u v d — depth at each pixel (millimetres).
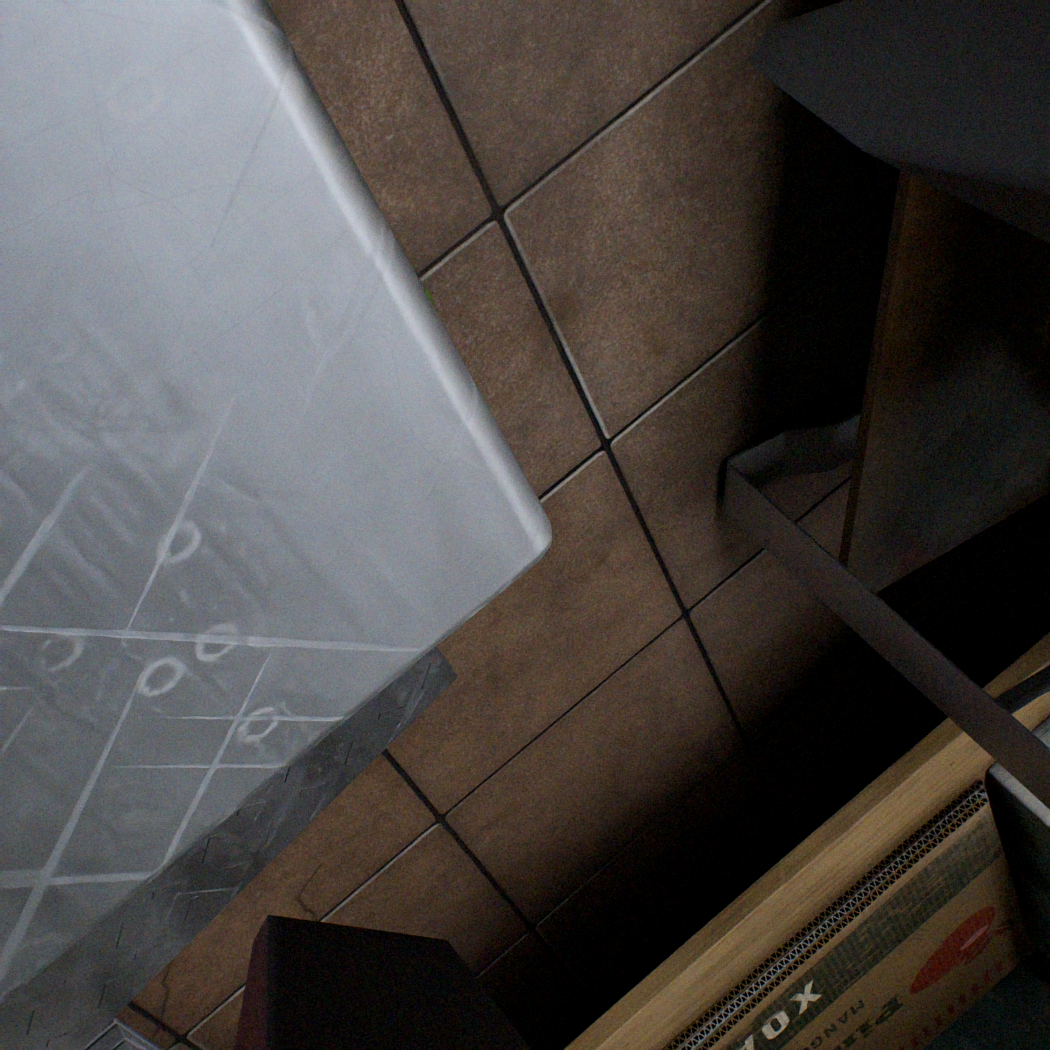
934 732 1824
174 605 224
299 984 84
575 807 1947
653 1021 1802
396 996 87
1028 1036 2323
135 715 232
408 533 241
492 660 1695
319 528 231
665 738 1969
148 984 1687
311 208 199
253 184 193
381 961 89
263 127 189
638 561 1736
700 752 2033
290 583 234
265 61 185
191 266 194
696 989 1817
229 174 190
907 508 1613
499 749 1793
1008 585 2221
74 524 207
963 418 1574
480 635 1660
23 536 204
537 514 257
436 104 1259
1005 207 59
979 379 1550
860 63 64
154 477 209
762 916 1804
